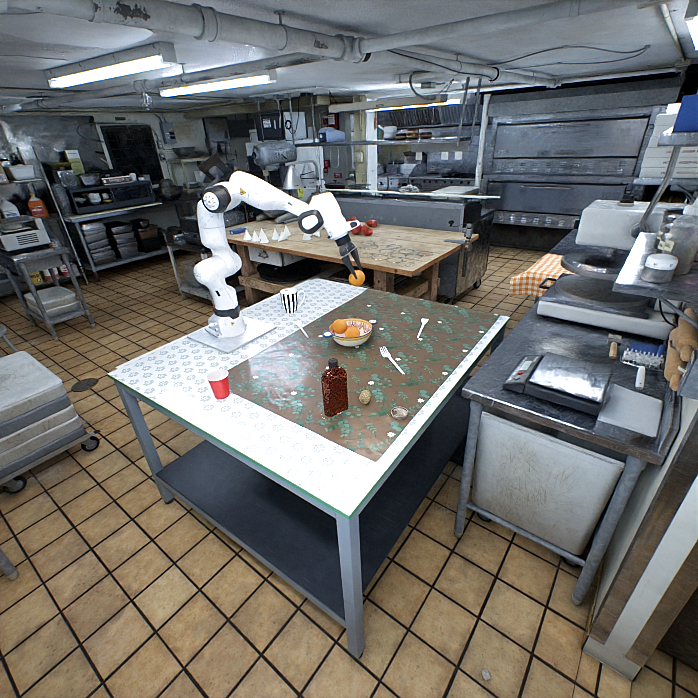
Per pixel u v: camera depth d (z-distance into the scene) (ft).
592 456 4.524
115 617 5.274
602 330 5.767
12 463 6.947
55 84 7.922
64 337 13.044
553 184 17.264
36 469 7.761
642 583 3.836
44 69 7.780
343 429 4.287
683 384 3.015
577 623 4.950
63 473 7.630
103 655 4.894
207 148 21.836
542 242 18.930
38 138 16.485
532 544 5.889
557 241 18.517
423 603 5.242
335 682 4.536
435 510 6.484
